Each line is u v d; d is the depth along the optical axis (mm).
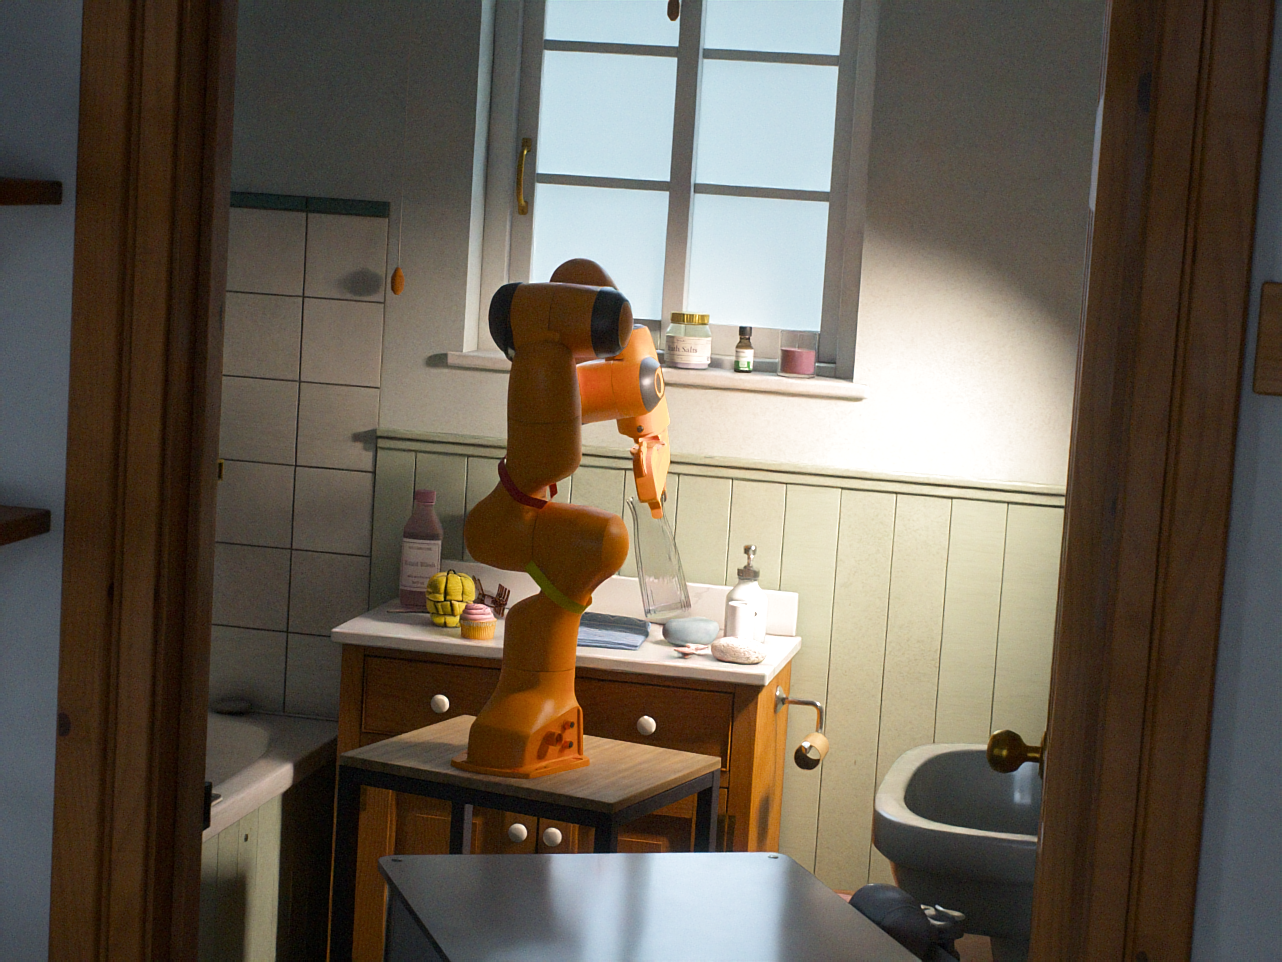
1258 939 2238
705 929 2634
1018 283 4622
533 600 4051
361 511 4902
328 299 4875
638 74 4848
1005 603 4671
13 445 2424
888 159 4646
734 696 4434
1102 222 2326
